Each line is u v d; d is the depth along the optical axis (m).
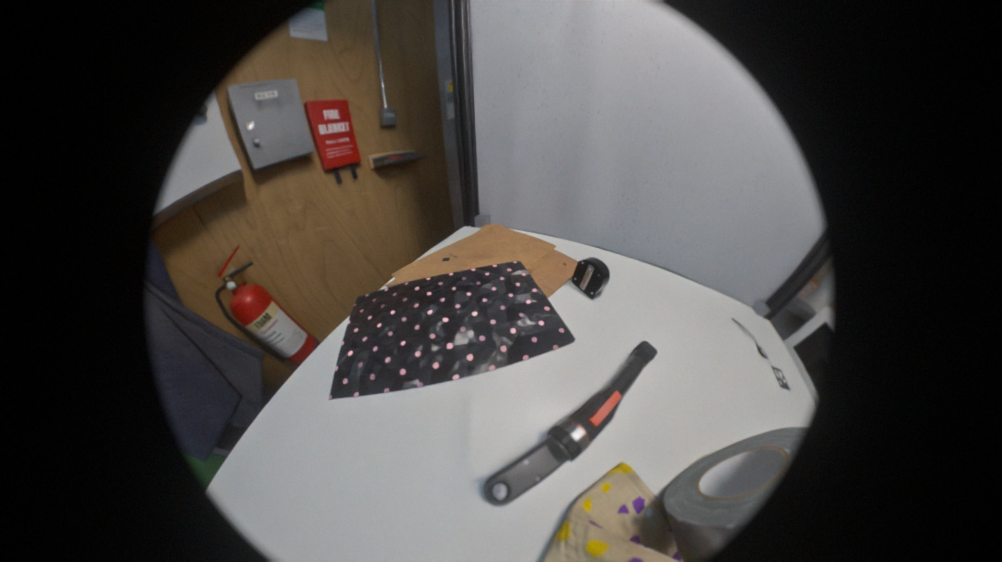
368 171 0.626
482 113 0.315
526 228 0.500
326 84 0.259
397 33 0.284
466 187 0.450
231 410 0.127
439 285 0.312
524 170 0.386
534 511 0.091
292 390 0.156
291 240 0.437
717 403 0.118
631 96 0.169
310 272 0.547
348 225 0.650
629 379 0.150
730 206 0.178
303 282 0.527
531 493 0.104
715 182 0.177
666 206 0.276
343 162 0.480
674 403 0.140
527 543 0.069
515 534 0.076
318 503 0.070
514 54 0.186
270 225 0.346
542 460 0.110
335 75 0.259
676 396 0.145
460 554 0.062
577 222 0.415
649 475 0.092
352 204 0.628
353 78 0.319
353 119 0.434
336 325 0.724
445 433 0.148
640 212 0.318
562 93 0.223
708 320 0.225
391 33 0.268
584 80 0.184
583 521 0.069
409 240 1.050
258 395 0.214
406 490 0.103
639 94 0.158
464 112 0.294
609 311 0.263
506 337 0.234
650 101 0.156
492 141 0.362
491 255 0.387
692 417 0.120
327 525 0.057
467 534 0.077
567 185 0.366
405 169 0.807
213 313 0.209
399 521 0.079
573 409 0.161
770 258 0.150
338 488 0.089
